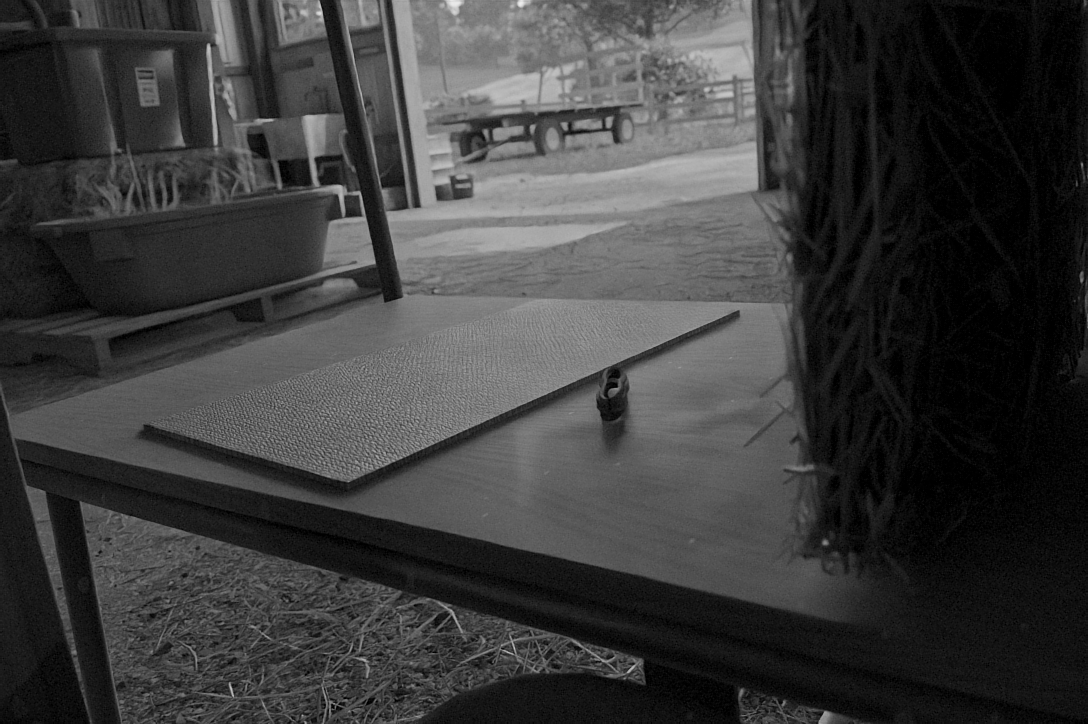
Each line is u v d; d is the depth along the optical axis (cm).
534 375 63.8
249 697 90.4
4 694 40.8
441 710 38.5
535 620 38.6
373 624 103.0
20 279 276.6
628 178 876.7
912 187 29.4
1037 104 34.3
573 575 36.7
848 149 28.5
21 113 288.3
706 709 32.3
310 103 832.4
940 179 31.2
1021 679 27.4
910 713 29.8
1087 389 50.5
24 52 277.0
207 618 108.6
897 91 27.8
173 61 307.5
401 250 468.1
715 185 672.5
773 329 71.5
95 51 280.5
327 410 60.6
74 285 289.7
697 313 78.3
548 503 42.6
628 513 40.6
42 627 42.2
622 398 53.9
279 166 855.7
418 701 88.0
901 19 27.3
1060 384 51.8
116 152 291.0
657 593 34.4
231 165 328.5
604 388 55.1
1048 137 39.5
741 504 40.4
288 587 114.1
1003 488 37.1
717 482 43.0
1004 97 35.1
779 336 69.1
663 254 359.8
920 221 29.1
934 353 32.7
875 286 29.1
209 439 57.0
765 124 580.0
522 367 66.3
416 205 767.1
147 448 57.9
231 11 824.9
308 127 754.5
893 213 29.3
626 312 81.9
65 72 273.2
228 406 64.3
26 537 41.4
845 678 31.1
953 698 29.3
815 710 80.3
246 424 59.4
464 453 50.6
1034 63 32.9
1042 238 43.9
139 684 95.9
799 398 31.4
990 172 34.1
